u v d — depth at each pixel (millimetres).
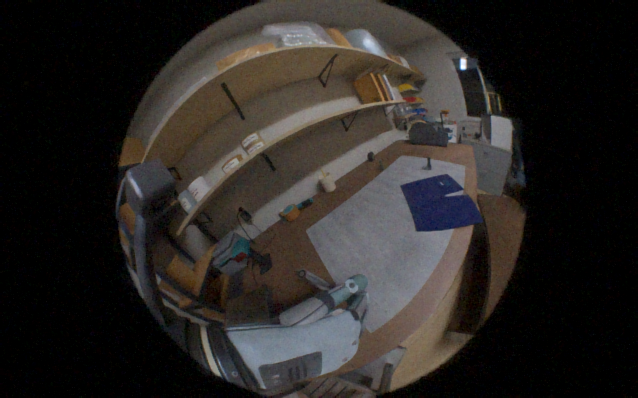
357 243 316
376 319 126
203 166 391
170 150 173
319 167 695
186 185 355
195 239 449
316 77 460
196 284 220
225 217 535
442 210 218
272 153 553
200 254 484
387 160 650
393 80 655
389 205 367
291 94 462
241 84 234
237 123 409
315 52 218
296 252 399
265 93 403
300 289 263
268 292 256
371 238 306
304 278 163
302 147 610
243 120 418
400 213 315
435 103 772
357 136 729
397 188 410
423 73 530
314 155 656
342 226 403
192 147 317
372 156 716
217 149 406
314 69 362
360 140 750
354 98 609
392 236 272
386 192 427
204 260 392
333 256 318
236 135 432
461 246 117
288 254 406
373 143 809
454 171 268
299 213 612
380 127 787
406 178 424
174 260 178
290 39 164
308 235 447
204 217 464
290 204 696
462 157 272
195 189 295
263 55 144
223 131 388
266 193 611
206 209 461
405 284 156
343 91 561
